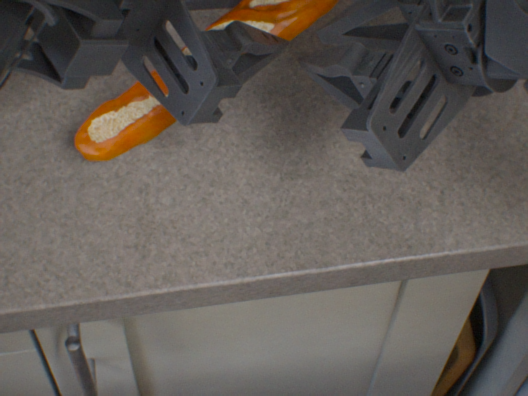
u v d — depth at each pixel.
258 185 0.893
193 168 0.897
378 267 0.874
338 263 0.868
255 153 0.905
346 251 0.872
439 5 0.643
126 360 1.084
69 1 0.677
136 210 0.881
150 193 0.887
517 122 0.924
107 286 0.854
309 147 0.908
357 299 1.060
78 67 0.696
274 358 1.166
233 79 0.726
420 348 1.181
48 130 0.908
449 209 0.889
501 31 0.635
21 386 1.102
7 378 1.078
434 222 0.884
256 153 0.905
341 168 0.901
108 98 0.921
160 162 0.899
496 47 0.638
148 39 0.746
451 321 1.125
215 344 1.106
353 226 0.881
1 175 0.890
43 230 0.871
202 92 0.716
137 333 1.051
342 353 1.183
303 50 0.946
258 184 0.893
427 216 0.886
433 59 0.682
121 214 0.879
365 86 0.696
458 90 0.701
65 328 0.994
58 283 0.854
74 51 0.685
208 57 0.712
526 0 0.635
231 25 0.753
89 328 1.002
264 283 0.868
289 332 1.108
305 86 0.932
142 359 1.111
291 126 0.916
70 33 0.686
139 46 0.752
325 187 0.894
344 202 0.889
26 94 0.921
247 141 0.909
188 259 0.865
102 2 0.692
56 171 0.893
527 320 1.231
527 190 0.898
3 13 0.610
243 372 1.188
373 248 0.874
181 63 0.727
